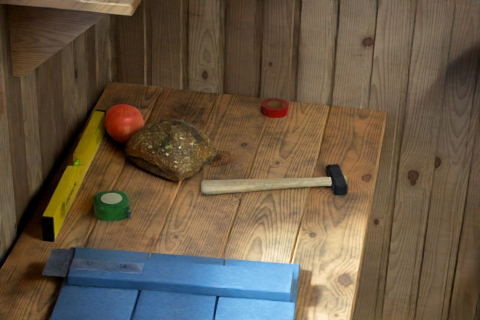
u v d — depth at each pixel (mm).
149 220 2492
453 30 2815
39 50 2263
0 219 2363
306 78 2923
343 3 2805
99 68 2924
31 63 2280
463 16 2793
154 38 2903
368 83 2922
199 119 2841
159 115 2843
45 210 2399
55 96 2599
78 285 2270
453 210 3090
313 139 2802
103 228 2458
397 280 3228
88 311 2210
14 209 2423
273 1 2819
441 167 3023
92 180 2598
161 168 2599
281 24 2850
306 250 2444
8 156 2345
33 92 2446
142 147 2611
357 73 2902
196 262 2354
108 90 2925
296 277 2338
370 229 3147
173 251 2410
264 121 2853
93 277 2257
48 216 2383
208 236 2460
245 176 2652
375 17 2824
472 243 3139
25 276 2311
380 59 2875
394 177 3061
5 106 2290
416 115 2949
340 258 2430
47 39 2248
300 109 2913
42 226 2387
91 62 2846
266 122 2859
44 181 2608
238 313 2236
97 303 2231
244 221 2513
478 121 2941
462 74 2876
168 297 2260
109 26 2902
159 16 2869
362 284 3247
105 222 2475
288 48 2883
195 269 2297
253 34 2872
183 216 2511
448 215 3099
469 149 2995
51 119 2592
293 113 2894
